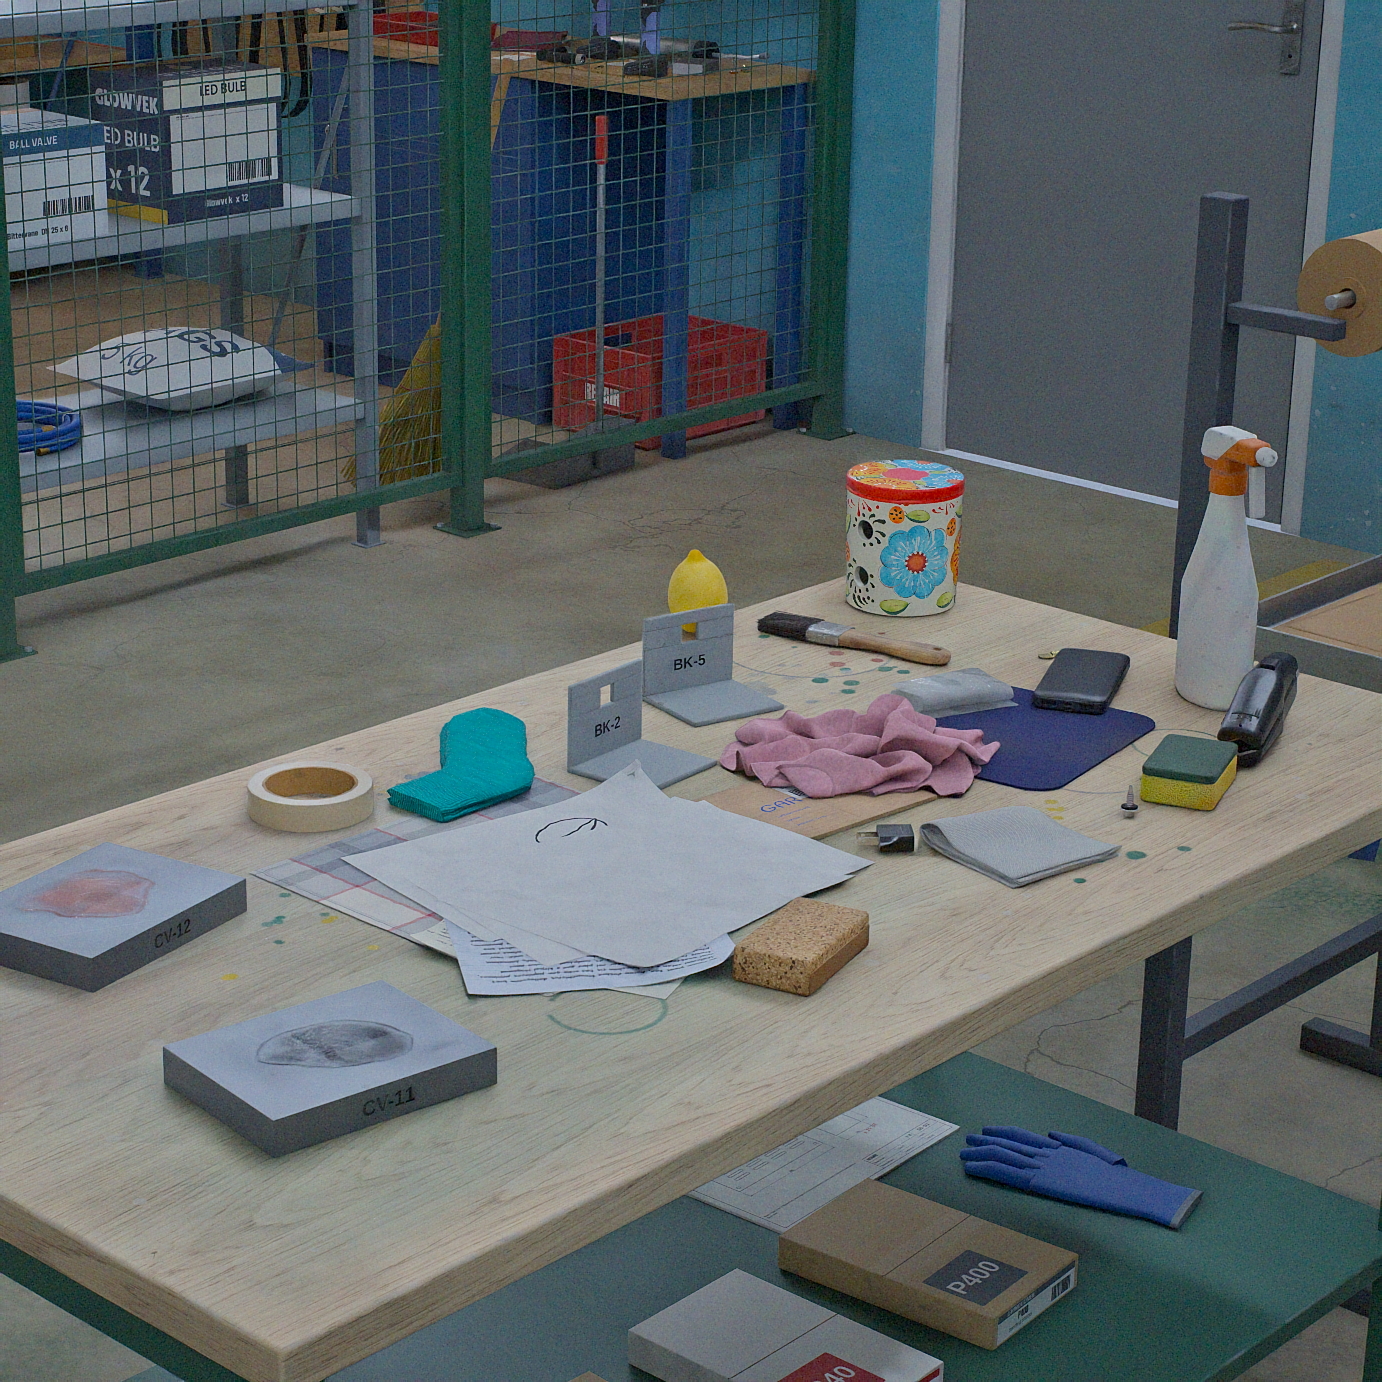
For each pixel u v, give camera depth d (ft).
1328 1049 13.161
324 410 19.430
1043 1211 9.957
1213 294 10.592
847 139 22.522
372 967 7.532
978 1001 7.415
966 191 22.152
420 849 8.242
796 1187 10.058
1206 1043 11.726
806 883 8.052
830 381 23.028
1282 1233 9.851
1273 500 20.995
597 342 21.594
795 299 23.044
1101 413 21.796
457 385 20.178
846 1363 8.845
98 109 18.600
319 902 7.900
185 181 18.446
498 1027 7.224
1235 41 20.379
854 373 23.159
